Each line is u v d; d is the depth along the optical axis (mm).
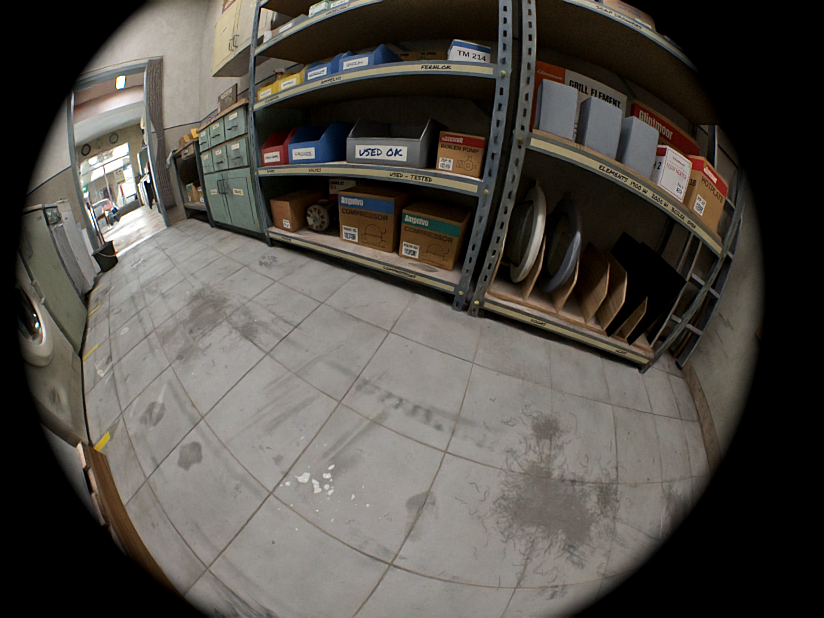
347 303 851
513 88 599
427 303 876
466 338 730
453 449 426
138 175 3696
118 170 2890
